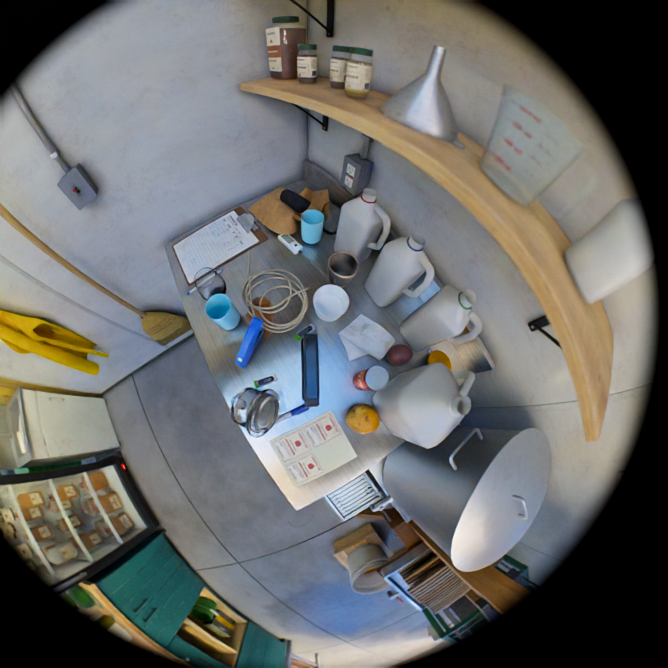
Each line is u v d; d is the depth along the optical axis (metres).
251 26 0.199
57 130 0.166
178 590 0.482
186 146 0.472
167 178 0.528
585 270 0.088
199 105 0.376
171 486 1.106
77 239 0.454
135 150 0.383
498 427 0.467
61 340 0.664
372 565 0.586
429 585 0.272
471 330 0.461
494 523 0.162
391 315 0.589
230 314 0.507
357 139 0.482
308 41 0.283
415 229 0.519
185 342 1.504
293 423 0.497
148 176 0.479
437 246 0.479
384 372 0.422
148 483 1.097
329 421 0.494
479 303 0.428
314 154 0.699
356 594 0.679
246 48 0.264
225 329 0.589
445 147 0.188
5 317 0.308
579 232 0.117
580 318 0.096
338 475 0.443
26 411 0.507
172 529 0.952
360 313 0.594
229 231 0.714
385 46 0.185
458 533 0.180
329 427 0.488
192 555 0.862
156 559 0.620
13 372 0.474
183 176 0.557
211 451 1.224
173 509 1.029
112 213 0.490
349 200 0.657
